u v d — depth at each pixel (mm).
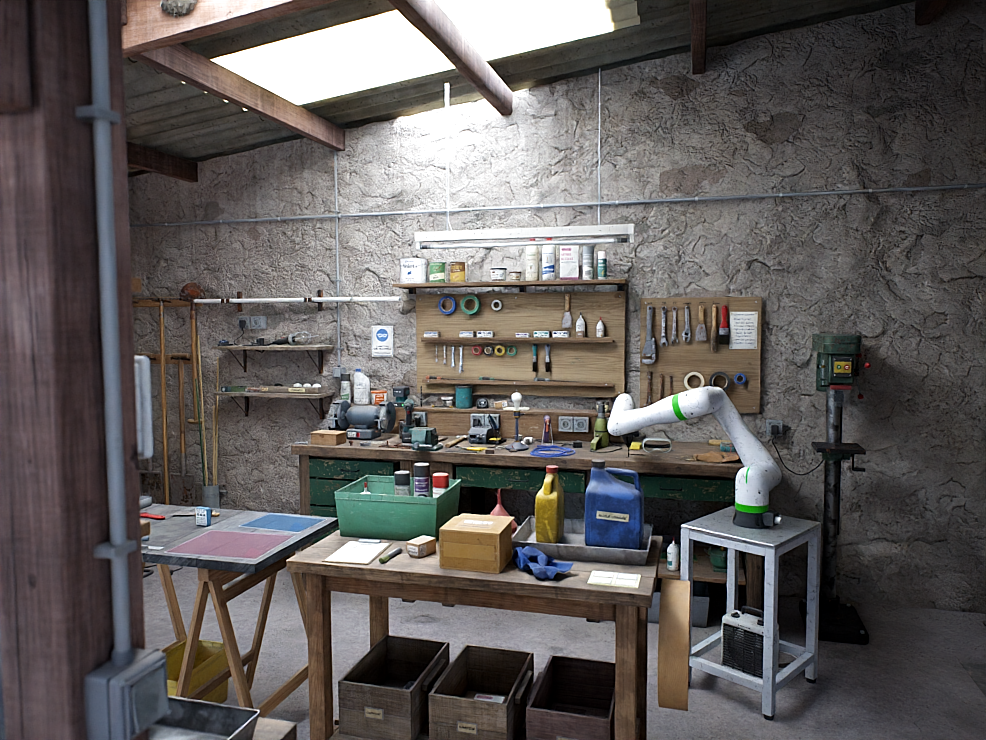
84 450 753
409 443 4111
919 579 4037
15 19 677
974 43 3800
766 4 3772
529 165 4475
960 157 3849
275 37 3404
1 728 775
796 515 4183
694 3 3241
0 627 760
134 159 4542
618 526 2531
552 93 4409
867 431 4054
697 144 4211
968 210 3855
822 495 4138
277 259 4994
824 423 4114
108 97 747
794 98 4042
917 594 4041
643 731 2690
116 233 791
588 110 4359
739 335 4167
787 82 4055
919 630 3759
